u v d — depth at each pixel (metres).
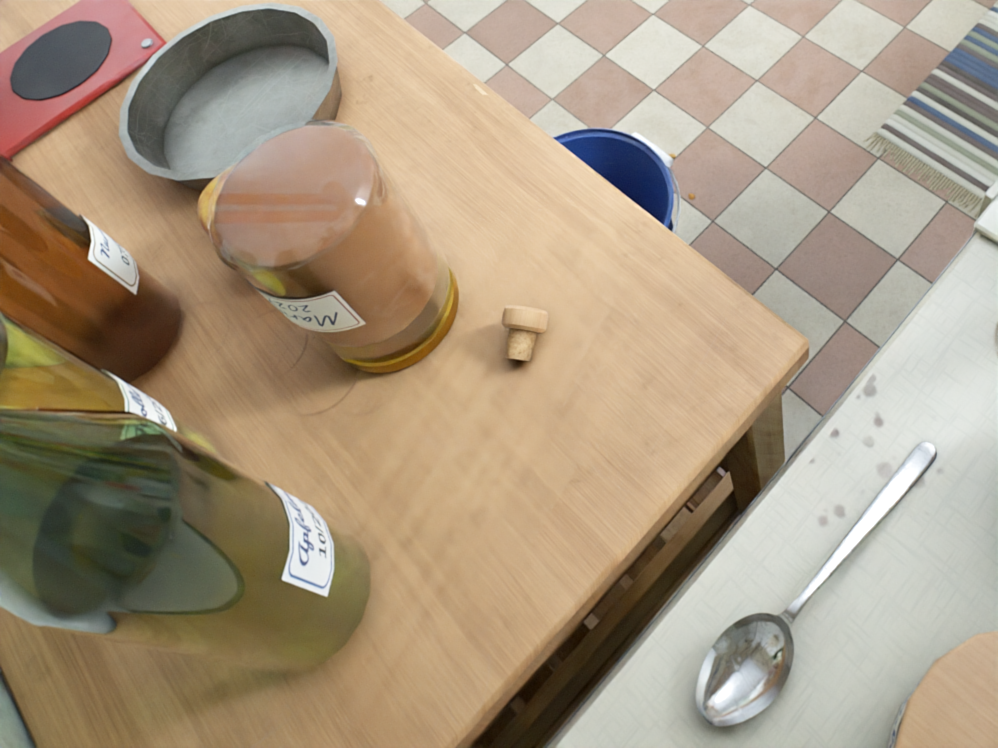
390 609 0.455
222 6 0.746
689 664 0.460
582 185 0.599
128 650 0.454
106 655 0.454
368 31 0.709
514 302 0.553
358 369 0.537
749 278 1.553
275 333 0.557
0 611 0.472
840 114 1.741
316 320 0.462
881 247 1.562
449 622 0.448
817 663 0.454
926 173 1.641
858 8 1.900
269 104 0.671
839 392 1.418
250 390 0.536
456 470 0.494
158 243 0.608
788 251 1.576
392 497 0.489
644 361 0.521
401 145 0.636
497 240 0.581
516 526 0.473
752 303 0.536
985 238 0.588
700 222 1.631
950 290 0.569
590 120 1.798
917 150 1.666
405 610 0.454
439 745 0.416
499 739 0.690
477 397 0.519
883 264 1.542
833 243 1.576
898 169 1.652
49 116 0.681
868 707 0.440
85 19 0.744
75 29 0.736
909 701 0.356
